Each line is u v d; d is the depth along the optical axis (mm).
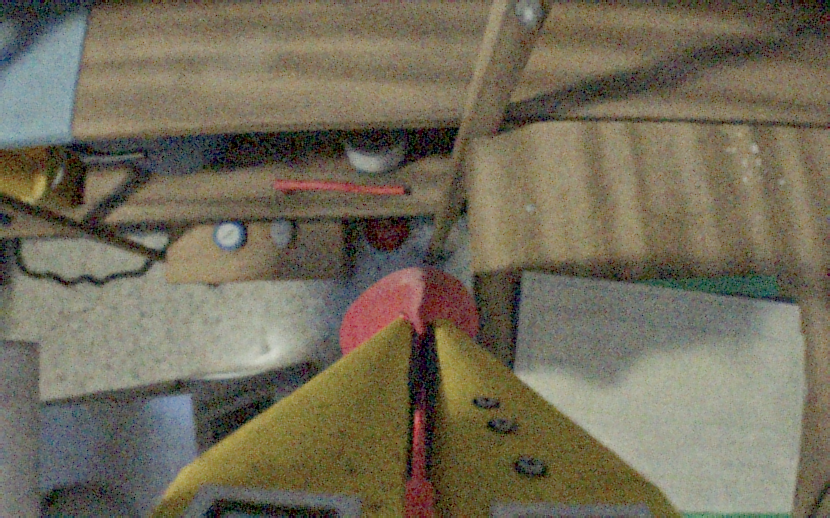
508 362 423
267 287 1285
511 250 439
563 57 470
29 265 1276
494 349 425
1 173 785
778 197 454
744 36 482
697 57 475
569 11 479
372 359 78
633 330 422
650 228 445
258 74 459
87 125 448
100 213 799
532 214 444
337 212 809
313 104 456
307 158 822
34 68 457
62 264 1279
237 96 455
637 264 440
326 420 55
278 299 1280
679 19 482
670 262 441
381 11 473
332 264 1057
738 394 415
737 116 466
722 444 408
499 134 456
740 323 426
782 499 401
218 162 817
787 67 478
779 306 431
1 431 329
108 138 462
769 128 465
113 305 1266
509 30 291
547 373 417
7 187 798
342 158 824
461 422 57
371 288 244
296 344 1263
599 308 426
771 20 487
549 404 63
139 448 534
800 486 411
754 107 469
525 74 466
